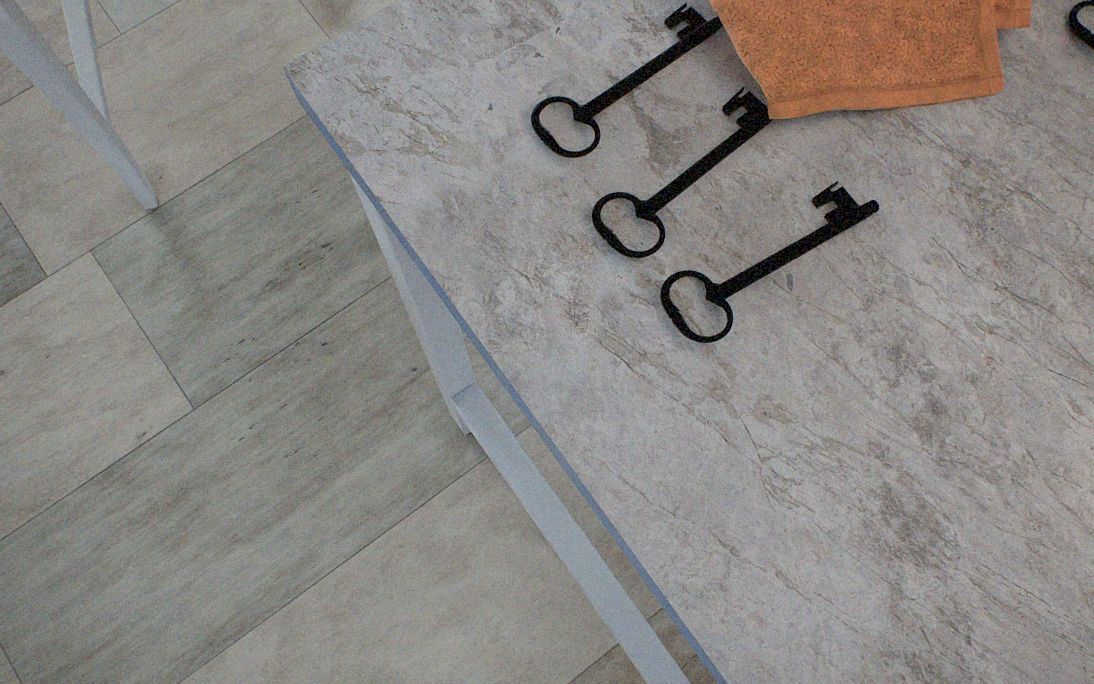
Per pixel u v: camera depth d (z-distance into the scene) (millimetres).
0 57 1554
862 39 554
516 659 1269
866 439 501
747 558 483
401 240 560
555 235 537
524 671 1265
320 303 1423
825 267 531
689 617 474
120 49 1558
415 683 1260
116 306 1422
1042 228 538
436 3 584
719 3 555
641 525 488
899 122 559
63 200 1475
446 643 1276
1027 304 524
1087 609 475
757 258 533
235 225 1462
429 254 534
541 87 566
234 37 1565
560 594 1295
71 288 1431
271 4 1584
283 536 1319
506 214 541
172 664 1268
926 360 515
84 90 1328
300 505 1332
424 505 1332
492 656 1271
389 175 549
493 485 1340
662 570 481
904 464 497
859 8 554
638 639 1068
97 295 1427
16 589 1298
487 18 581
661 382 511
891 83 556
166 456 1353
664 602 491
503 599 1293
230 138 1508
